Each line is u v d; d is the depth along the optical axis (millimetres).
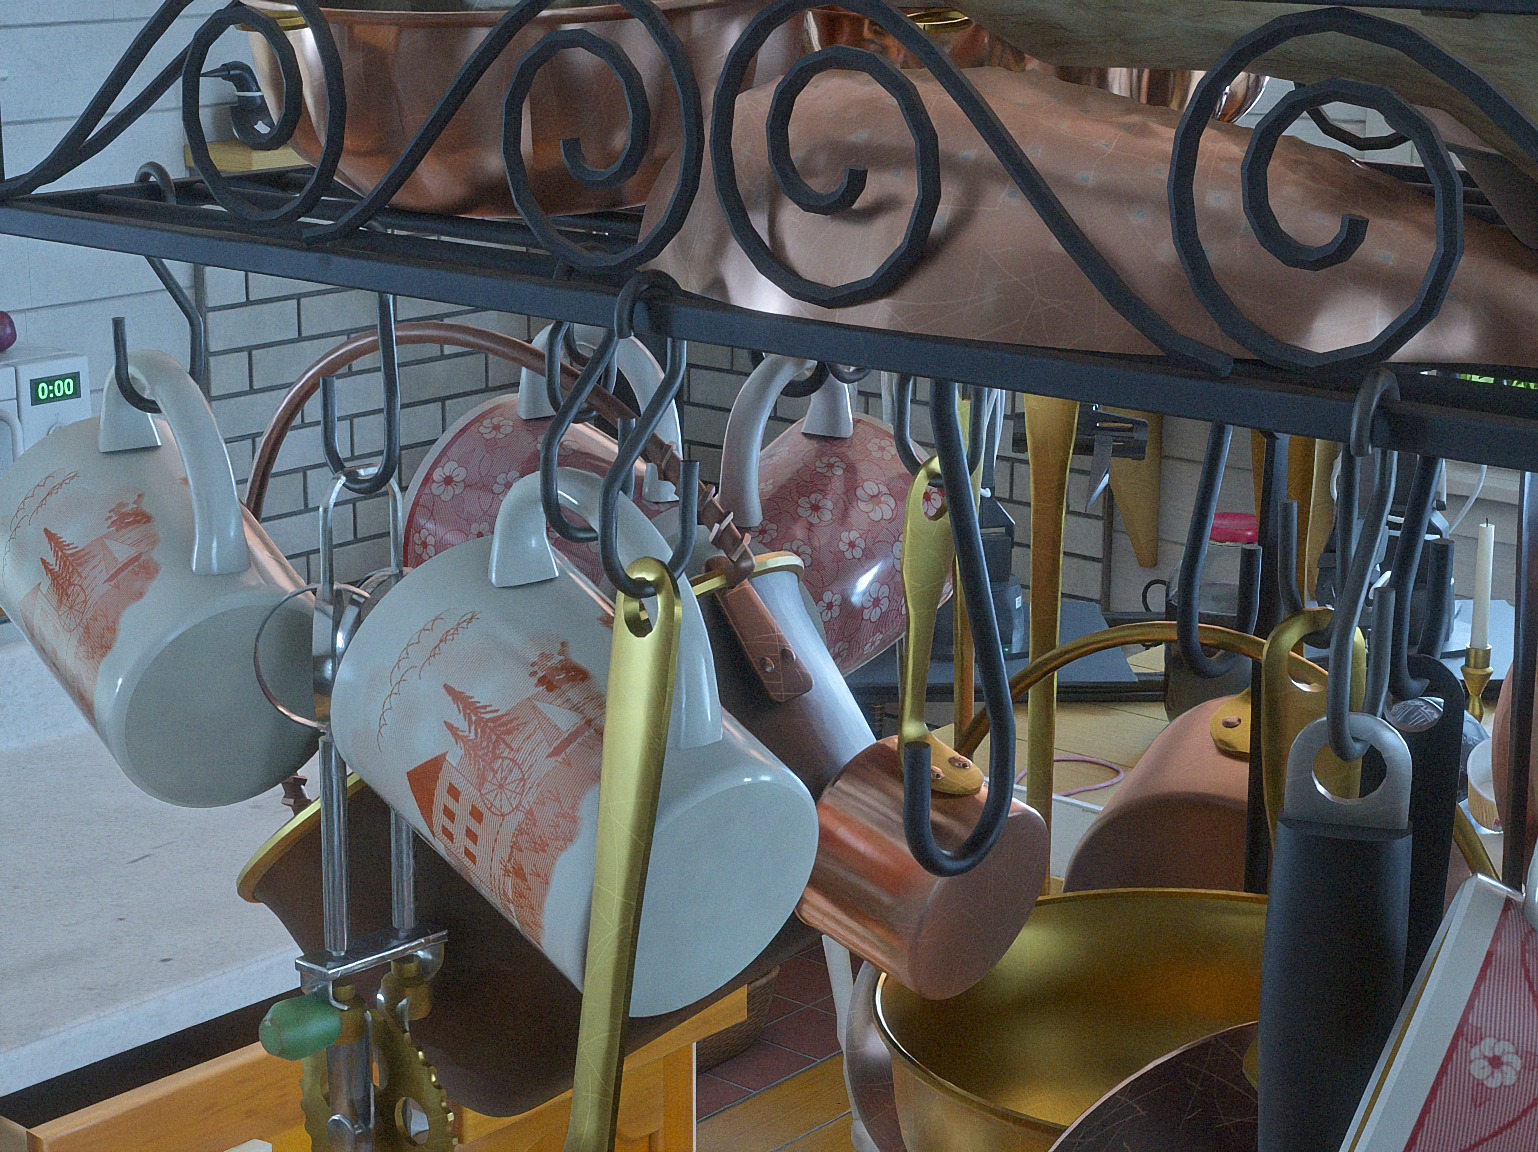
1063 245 556
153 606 816
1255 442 949
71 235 761
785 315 608
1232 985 917
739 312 612
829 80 634
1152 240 564
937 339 580
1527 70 577
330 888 771
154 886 2540
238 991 2365
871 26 810
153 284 4479
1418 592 3699
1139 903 919
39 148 4277
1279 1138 560
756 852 698
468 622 718
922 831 634
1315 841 537
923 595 776
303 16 688
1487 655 3357
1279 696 619
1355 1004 545
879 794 780
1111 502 4739
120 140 4385
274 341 4650
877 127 602
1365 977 543
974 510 628
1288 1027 550
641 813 649
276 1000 2526
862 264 595
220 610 813
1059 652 836
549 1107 2681
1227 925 915
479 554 736
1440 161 501
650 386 915
